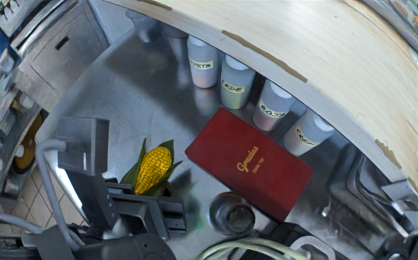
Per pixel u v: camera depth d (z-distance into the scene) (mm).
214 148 397
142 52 501
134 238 119
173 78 472
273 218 365
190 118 440
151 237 134
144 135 426
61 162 124
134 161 408
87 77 479
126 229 176
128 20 821
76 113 443
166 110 445
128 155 412
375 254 320
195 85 466
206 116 442
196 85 466
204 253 344
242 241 324
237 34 192
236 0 215
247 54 201
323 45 194
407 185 148
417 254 264
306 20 207
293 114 447
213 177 401
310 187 395
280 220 354
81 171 123
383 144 157
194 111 445
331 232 362
